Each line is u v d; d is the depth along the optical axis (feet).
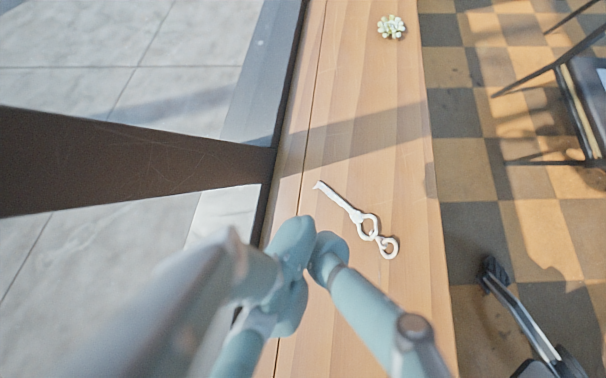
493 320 2.534
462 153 3.378
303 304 0.321
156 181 0.438
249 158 0.748
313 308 0.722
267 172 0.866
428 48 4.265
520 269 2.753
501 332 2.490
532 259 2.802
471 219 2.984
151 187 0.428
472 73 4.035
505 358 2.398
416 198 0.876
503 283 2.435
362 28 1.265
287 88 1.061
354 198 0.870
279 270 0.279
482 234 2.910
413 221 0.840
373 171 0.918
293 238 0.334
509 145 3.454
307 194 0.872
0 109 0.259
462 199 3.091
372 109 1.042
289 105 1.040
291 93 1.068
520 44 4.371
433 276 0.767
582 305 2.614
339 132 0.988
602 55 4.303
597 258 2.826
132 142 0.396
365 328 0.229
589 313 2.584
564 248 2.864
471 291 2.644
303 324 0.704
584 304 2.619
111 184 0.365
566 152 3.429
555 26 4.193
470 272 2.726
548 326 2.523
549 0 4.965
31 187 0.281
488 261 2.657
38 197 0.287
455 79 3.968
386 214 0.848
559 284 2.697
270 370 0.657
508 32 4.504
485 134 3.523
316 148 0.954
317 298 0.733
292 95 1.063
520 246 2.861
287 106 1.037
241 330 0.239
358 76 1.121
